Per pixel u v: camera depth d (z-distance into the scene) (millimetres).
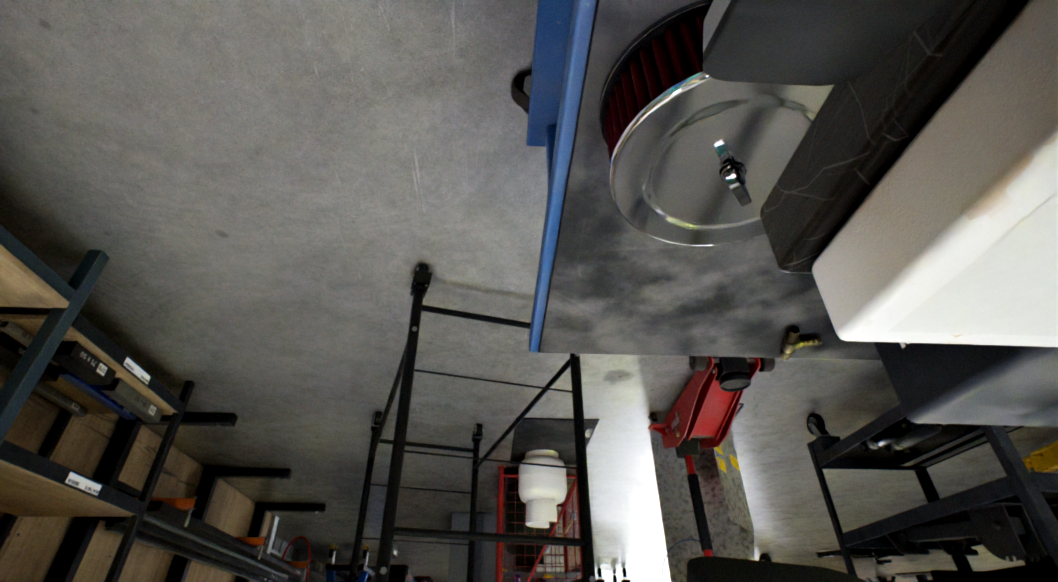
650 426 2436
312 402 2417
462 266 1589
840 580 64
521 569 3274
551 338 709
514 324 1596
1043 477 1486
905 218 81
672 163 359
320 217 1416
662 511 2576
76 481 1626
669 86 326
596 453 2993
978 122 69
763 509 4111
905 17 61
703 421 2185
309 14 971
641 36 363
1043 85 61
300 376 2199
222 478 3428
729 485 2598
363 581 5270
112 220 1425
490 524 4117
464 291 1695
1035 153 62
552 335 702
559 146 456
